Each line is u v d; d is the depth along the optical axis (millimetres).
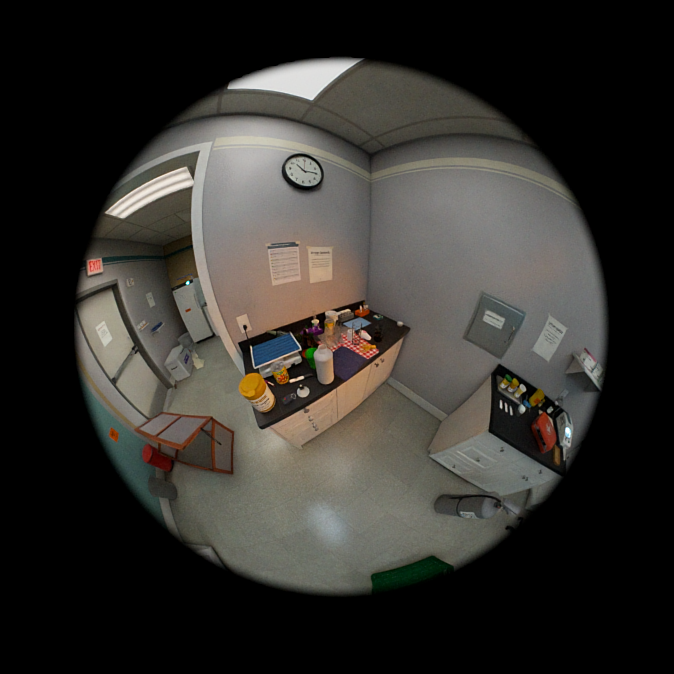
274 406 490
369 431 1071
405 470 661
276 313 875
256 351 641
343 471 722
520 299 318
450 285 733
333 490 560
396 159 488
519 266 265
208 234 366
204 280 454
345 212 839
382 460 791
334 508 407
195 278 1696
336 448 922
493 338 533
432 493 376
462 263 602
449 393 928
